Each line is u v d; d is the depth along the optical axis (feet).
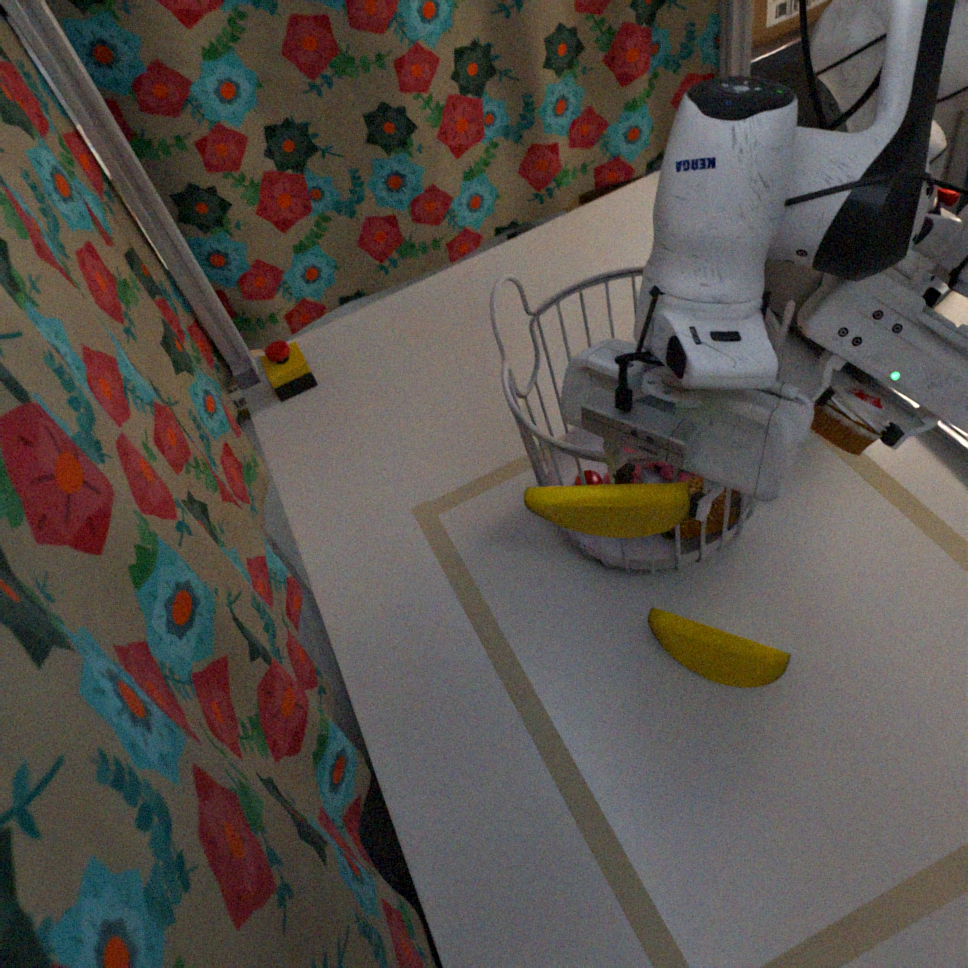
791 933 2.349
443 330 4.492
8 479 1.388
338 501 3.826
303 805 2.246
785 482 1.976
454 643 3.197
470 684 3.069
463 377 4.205
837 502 3.240
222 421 3.611
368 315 4.730
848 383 3.622
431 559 3.487
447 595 3.350
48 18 3.196
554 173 4.804
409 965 2.190
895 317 2.207
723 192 1.683
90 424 1.898
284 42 3.792
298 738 2.400
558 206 4.968
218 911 1.294
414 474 3.834
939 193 3.528
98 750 1.125
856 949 2.293
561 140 4.701
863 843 2.456
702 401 1.989
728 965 2.332
